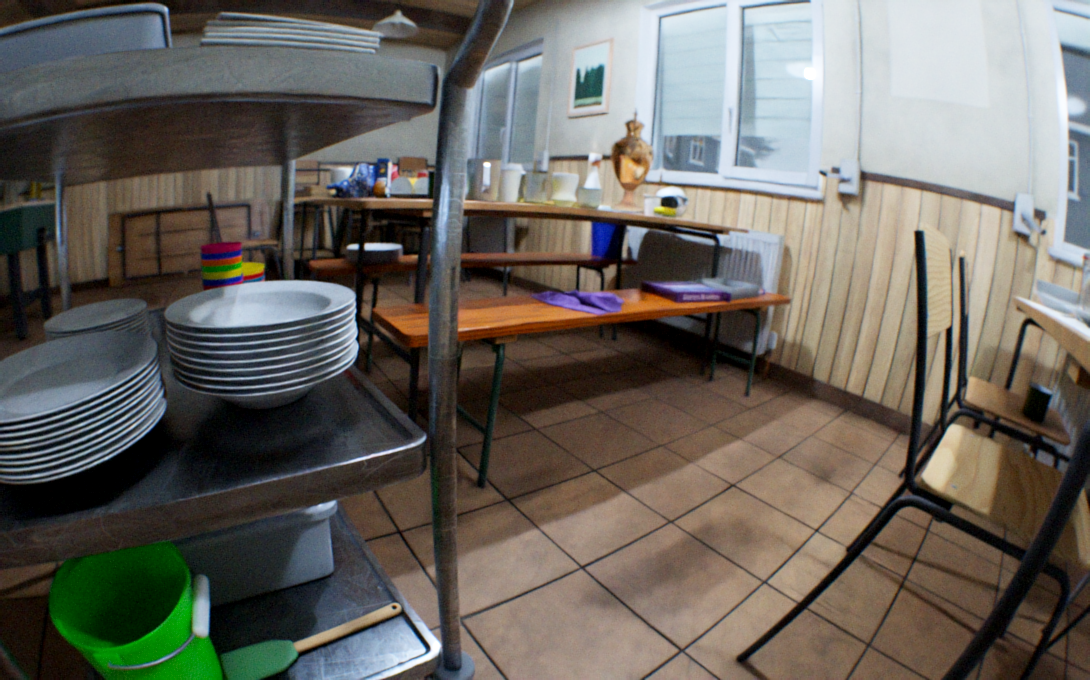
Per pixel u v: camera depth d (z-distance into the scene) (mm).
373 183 1350
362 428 437
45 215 1949
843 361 1966
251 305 510
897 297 1704
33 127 151
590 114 3099
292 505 339
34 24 131
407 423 441
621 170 2248
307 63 253
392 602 590
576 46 3077
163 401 371
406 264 1945
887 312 1754
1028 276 1166
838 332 1974
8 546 167
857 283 1860
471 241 4514
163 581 406
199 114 256
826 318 2018
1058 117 871
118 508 242
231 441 377
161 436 359
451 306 384
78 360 348
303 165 4210
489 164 1331
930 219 1512
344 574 626
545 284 3809
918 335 532
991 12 952
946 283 658
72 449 243
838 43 1644
